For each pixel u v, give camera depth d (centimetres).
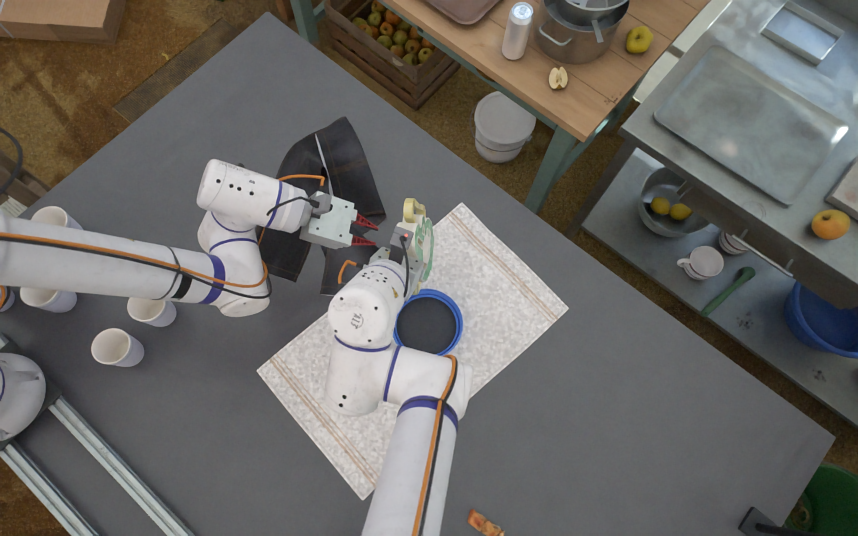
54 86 250.9
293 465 132.5
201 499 130.2
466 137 244.0
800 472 132.7
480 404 137.1
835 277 137.3
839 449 203.8
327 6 233.0
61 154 240.3
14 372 128.7
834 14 158.8
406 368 94.8
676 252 201.7
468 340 141.7
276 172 157.0
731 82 151.7
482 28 168.5
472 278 146.9
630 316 144.3
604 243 203.7
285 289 146.2
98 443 131.1
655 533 128.3
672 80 152.1
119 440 134.3
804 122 147.8
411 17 171.5
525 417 136.2
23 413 128.7
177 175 156.5
